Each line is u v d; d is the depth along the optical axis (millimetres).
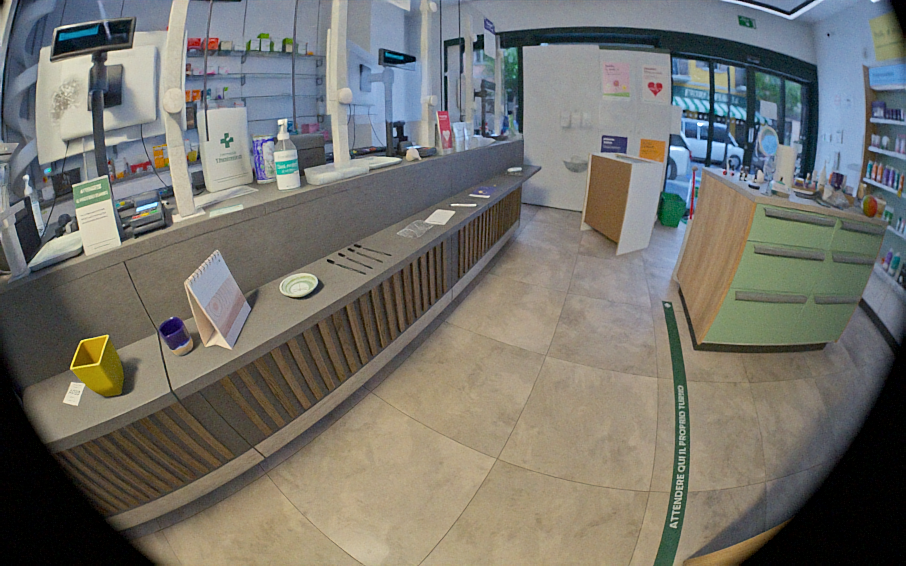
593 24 2741
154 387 182
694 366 775
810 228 428
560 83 2883
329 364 749
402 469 577
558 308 1459
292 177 647
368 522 351
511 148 2056
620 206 2007
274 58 2384
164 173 1330
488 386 965
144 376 187
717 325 755
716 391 576
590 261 1964
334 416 768
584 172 2972
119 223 276
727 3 1611
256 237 543
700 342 808
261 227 554
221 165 664
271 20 2217
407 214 1053
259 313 456
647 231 2024
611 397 790
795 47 1107
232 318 380
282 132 628
